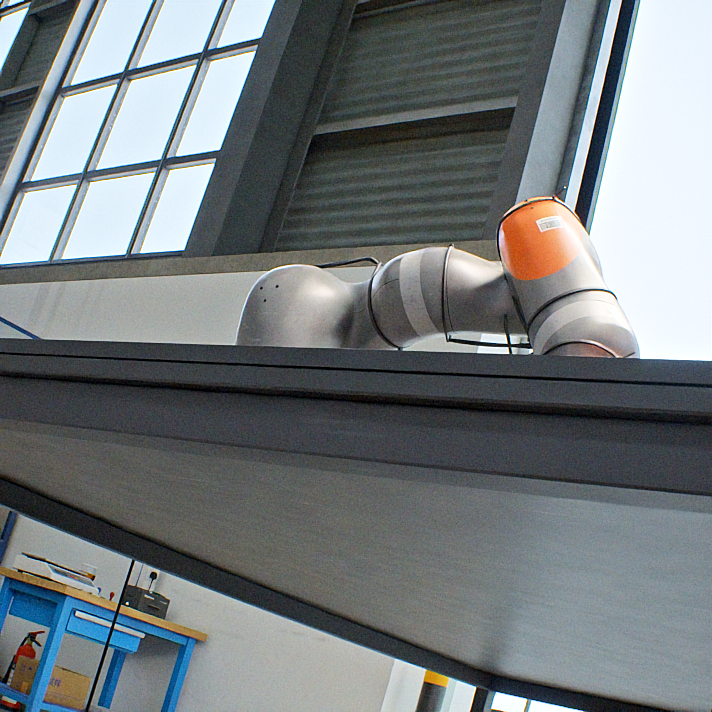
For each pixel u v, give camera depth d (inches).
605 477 21.64
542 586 44.45
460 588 51.37
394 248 252.33
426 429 24.60
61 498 63.19
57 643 212.46
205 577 74.62
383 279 70.18
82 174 400.42
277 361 27.42
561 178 248.46
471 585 49.49
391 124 306.85
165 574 255.99
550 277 61.82
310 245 311.75
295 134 322.18
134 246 362.58
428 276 68.45
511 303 68.05
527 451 22.90
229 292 281.34
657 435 21.34
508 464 23.04
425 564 47.26
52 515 65.36
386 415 25.39
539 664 78.03
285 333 70.33
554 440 22.63
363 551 48.62
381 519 39.95
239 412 28.14
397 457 24.76
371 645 87.85
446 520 36.82
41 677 209.69
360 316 73.34
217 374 28.54
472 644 76.75
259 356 27.85
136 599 242.10
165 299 296.30
